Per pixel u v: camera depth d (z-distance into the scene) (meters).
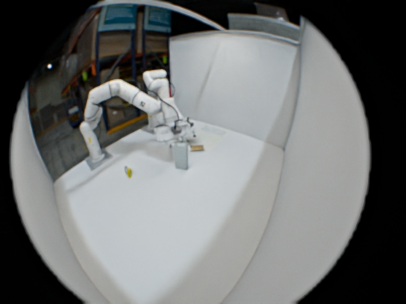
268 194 0.671
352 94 0.056
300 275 0.076
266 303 0.082
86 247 0.393
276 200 0.588
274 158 0.937
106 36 1.777
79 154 2.295
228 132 1.269
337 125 0.135
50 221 0.313
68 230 0.430
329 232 0.078
